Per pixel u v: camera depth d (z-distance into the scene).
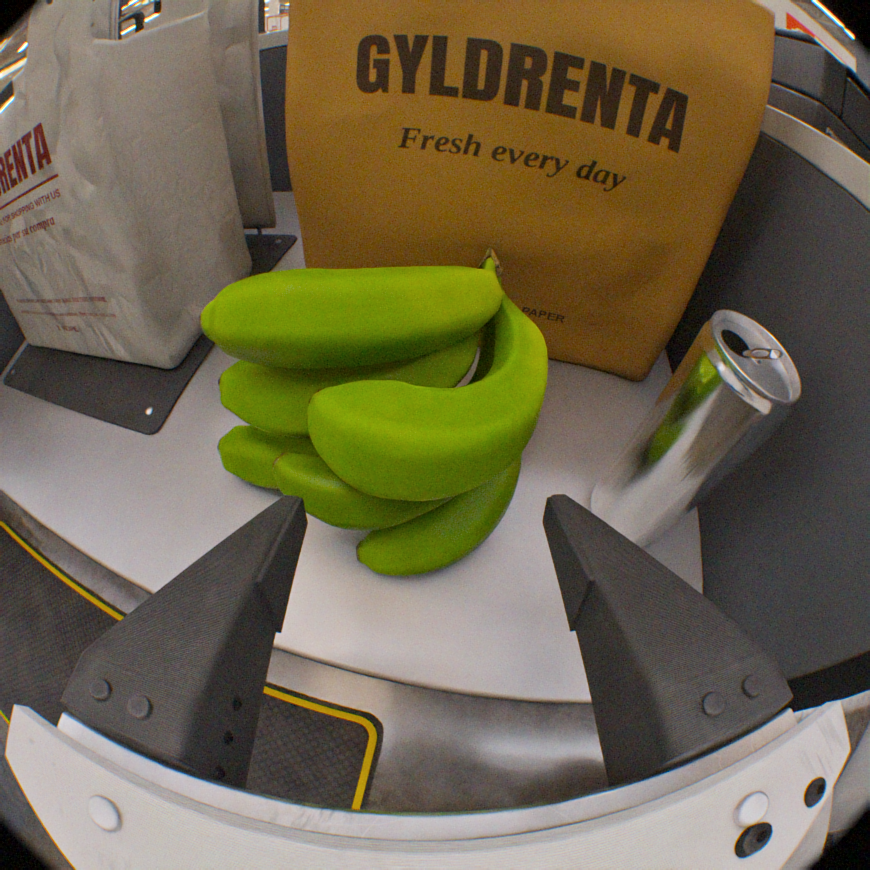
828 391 0.138
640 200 0.210
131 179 0.199
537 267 0.273
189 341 0.317
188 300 0.310
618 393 0.326
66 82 0.088
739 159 0.155
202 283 0.323
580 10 0.115
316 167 0.234
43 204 0.162
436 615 0.220
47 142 0.119
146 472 0.258
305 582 0.226
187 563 0.224
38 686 0.463
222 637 0.056
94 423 0.279
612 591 0.067
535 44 0.142
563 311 0.301
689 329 0.320
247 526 0.087
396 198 0.248
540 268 0.273
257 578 0.072
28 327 0.300
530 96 0.171
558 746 0.578
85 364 0.314
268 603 0.074
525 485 0.272
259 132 0.317
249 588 0.069
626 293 0.273
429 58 0.166
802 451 0.157
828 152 0.097
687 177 0.186
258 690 0.063
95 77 0.101
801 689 0.377
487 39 0.147
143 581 0.211
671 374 0.346
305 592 0.222
